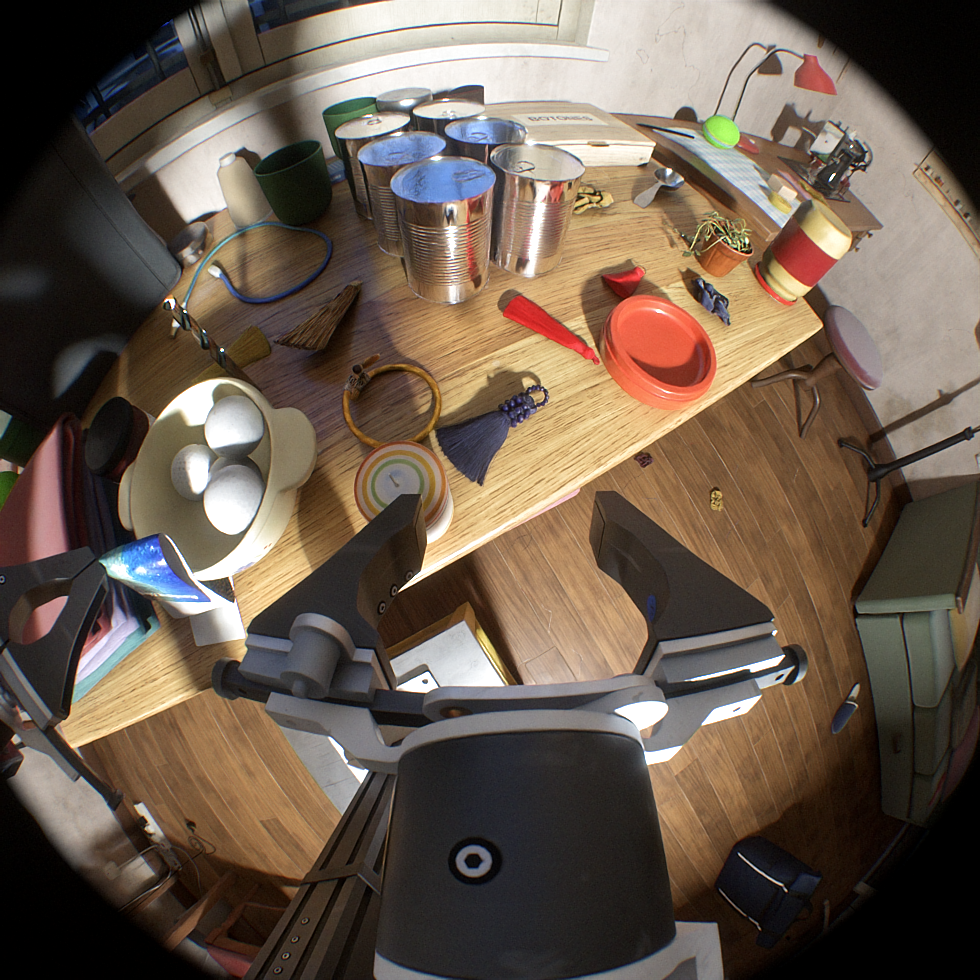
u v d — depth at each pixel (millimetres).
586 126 348
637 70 380
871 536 1059
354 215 335
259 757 809
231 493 175
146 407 270
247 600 235
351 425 253
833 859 606
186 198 309
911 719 588
